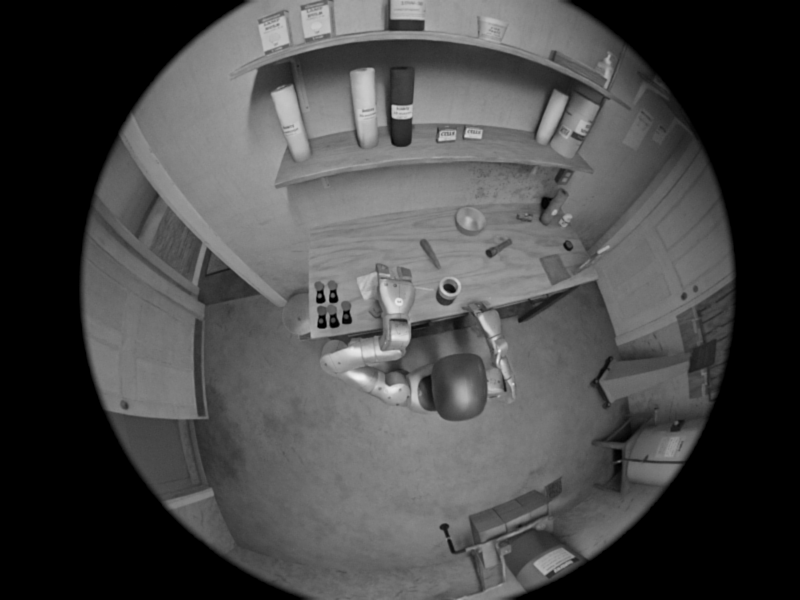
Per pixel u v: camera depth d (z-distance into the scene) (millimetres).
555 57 328
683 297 826
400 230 1060
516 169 941
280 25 182
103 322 426
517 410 1493
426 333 1549
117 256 611
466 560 834
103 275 457
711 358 372
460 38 263
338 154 587
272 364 1592
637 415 1159
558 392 1535
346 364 477
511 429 1430
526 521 844
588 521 684
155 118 244
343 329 861
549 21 243
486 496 1187
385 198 1009
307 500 1125
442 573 712
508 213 1138
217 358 1559
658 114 409
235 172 643
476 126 591
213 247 937
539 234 1089
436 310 903
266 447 1291
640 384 1028
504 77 507
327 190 885
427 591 499
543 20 247
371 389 519
